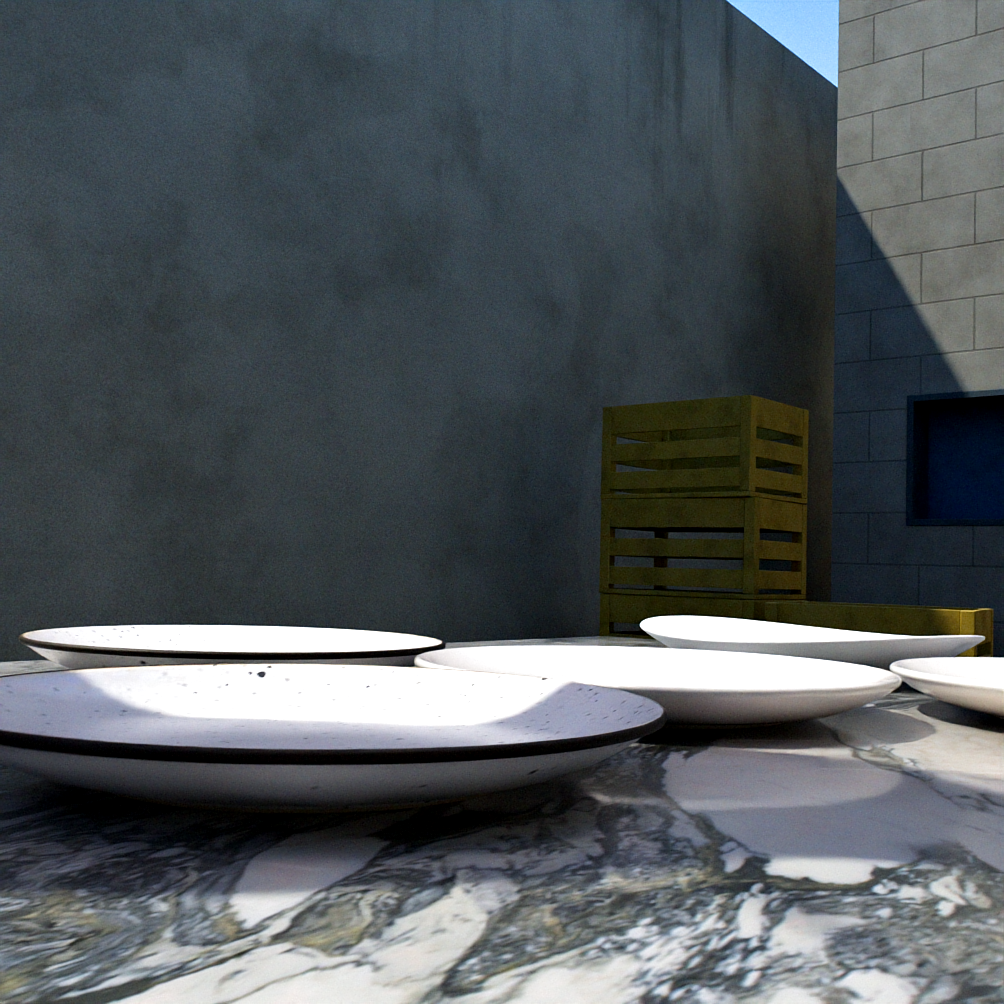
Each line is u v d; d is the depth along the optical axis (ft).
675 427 11.308
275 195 10.125
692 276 15.441
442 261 11.737
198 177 9.520
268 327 10.045
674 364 15.065
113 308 8.912
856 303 15.124
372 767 0.765
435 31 11.709
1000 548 13.755
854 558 14.919
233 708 1.265
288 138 10.245
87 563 8.715
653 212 14.738
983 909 0.674
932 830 0.884
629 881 0.712
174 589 9.288
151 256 9.173
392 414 11.168
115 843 0.767
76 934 0.580
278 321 10.129
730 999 0.519
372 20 11.044
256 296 9.952
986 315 14.035
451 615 11.760
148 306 9.146
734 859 0.775
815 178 18.336
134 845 0.763
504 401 12.445
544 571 12.928
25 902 0.631
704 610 10.979
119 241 8.960
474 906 0.649
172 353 9.306
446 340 11.764
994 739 1.411
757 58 16.923
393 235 11.214
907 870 0.760
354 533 10.771
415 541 11.381
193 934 0.586
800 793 1.019
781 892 0.697
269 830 0.818
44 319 8.483
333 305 10.616
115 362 8.918
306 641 2.124
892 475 14.664
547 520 12.983
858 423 15.001
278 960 0.552
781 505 11.185
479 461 12.122
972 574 13.946
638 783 1.044
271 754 0.743
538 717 1.207
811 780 1.086
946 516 14.748
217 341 9.639
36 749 0.771
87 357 8.740
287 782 0.771
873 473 14.828
